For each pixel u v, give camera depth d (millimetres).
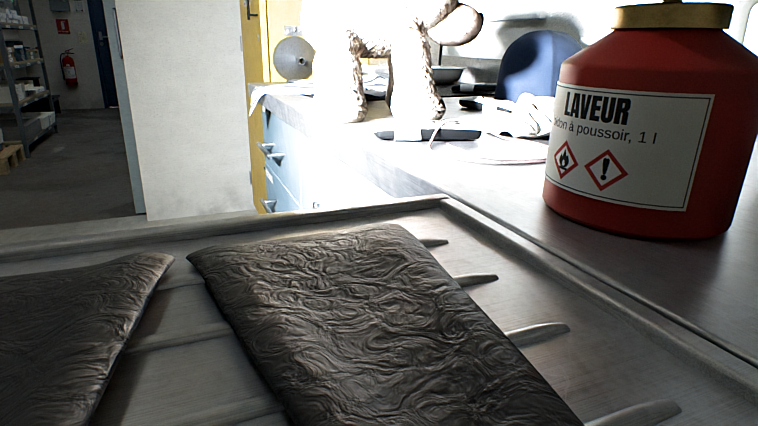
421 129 575
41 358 158
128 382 167
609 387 169
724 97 264
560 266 245
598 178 301
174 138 2665
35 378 146
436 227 313
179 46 2532
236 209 2930
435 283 211
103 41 6893
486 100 848
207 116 2696
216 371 173
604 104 290
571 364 180
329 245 256
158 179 2701
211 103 2682
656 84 269
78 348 158
